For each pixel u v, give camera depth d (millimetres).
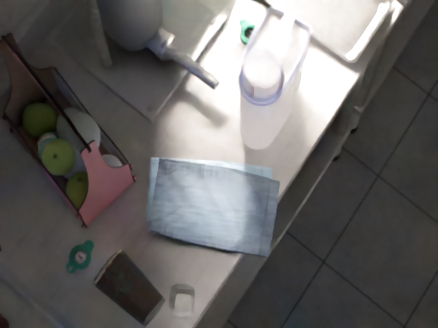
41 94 1946
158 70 1996
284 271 2805
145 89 1984
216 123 1975
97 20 1799
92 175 1736
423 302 2775
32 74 1635
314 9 2044
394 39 2789
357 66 2008
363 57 2014
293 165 1949
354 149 2907
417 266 2805
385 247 2822
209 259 1897
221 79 2002
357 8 2044
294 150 1958
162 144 1963
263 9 2046
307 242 2828
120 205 1928
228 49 2021
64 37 2014
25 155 1959
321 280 2796
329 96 1990
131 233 1912
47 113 1913
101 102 1990
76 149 1846
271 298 2783
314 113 1980
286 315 2769
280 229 2634
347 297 2782
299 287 2791
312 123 1974
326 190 2872
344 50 2017
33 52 2015
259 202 1918
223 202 1919
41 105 1917
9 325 1861
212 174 1931
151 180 1938
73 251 1890
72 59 2017
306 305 2776
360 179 2880
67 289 1882
